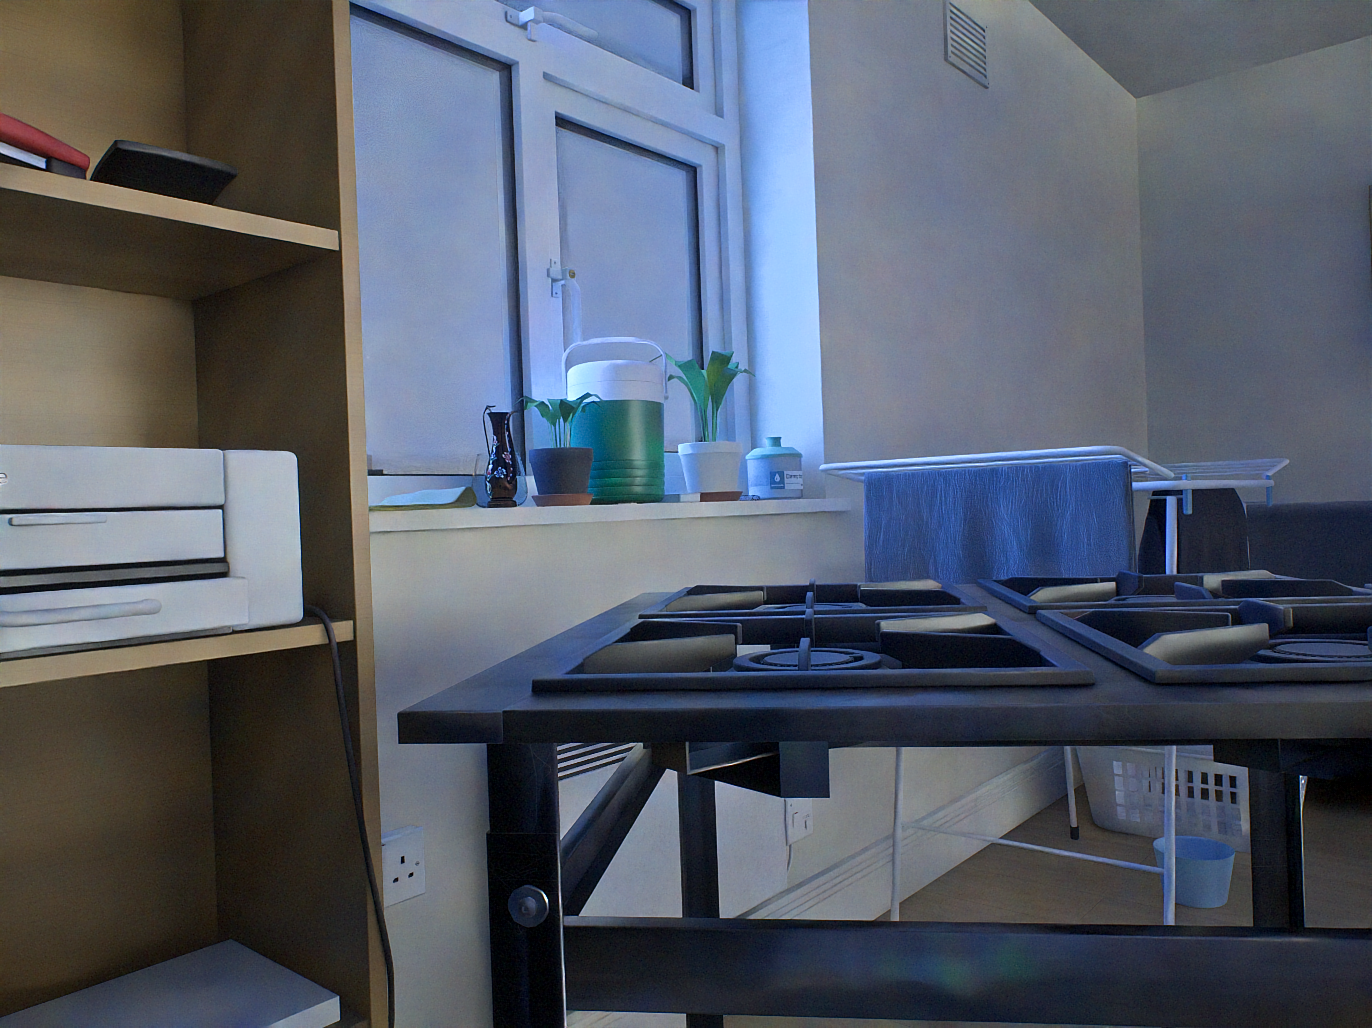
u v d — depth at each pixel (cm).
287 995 93.5
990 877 242.2
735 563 188.9
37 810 98.6
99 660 76.7
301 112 96.2
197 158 93.0
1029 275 300.1
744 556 191.1
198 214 83.2
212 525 80.5
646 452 169.1
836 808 213.2
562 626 155.6
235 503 82.8
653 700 53.5
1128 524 163.1
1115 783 295.4
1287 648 66.4
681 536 177.4
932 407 250.8
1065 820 282.7
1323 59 345.0
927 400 248.9
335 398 93.9
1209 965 49.5
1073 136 331.2
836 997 51.8
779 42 217.2
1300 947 48.9
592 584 160.7
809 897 201.6
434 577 138.1
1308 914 214.7
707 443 187.8
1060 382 317.1
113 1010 91.8
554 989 53.6
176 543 78.4
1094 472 166.2
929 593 95.6
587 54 192.4
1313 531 320.7
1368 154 337.7
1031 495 172.8
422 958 135.2
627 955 53.2
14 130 77.7
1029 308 299.5
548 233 180.4
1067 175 326.2
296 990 94.4
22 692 97.9
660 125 207.9
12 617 65.4
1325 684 51.3
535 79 178.9
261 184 101.2
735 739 50.8
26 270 95.7
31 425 99.0
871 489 192.2
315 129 94.8
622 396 167.3
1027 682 53.5
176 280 101.6
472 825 141.9
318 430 95.9
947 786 252.1
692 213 219.6
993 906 224.9
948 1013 51.1
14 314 98.1
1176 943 49.7
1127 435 366.2
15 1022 90.2
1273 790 115.3
